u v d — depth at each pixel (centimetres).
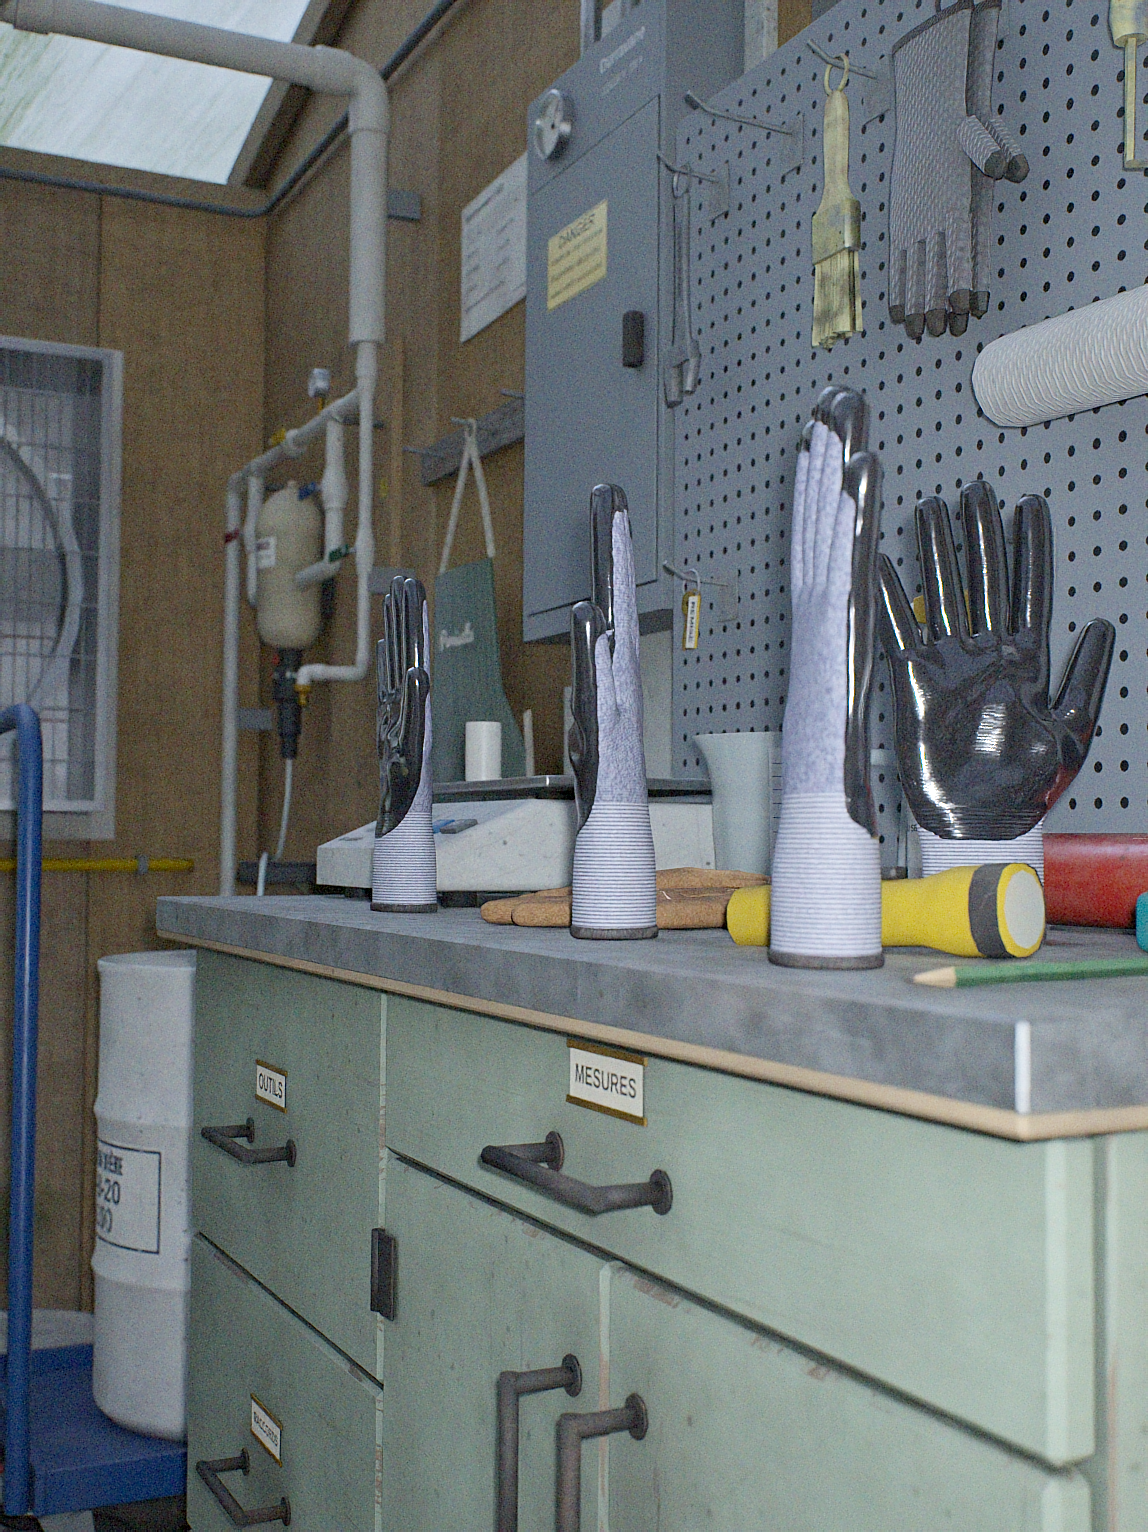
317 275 336.7
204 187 364.2
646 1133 78.2
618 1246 80.3
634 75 192.3
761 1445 69.0
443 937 93.0
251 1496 133.9
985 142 124.4
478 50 265.0
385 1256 107.2
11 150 347.1
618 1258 81.1
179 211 361.5
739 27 190.3
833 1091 60.0
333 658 316.0
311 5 327.5
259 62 273.7
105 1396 220.6
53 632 358.3
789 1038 62.3
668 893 105.2
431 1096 102.0
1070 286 124.4
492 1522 92.5
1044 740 91.2
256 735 365.0
